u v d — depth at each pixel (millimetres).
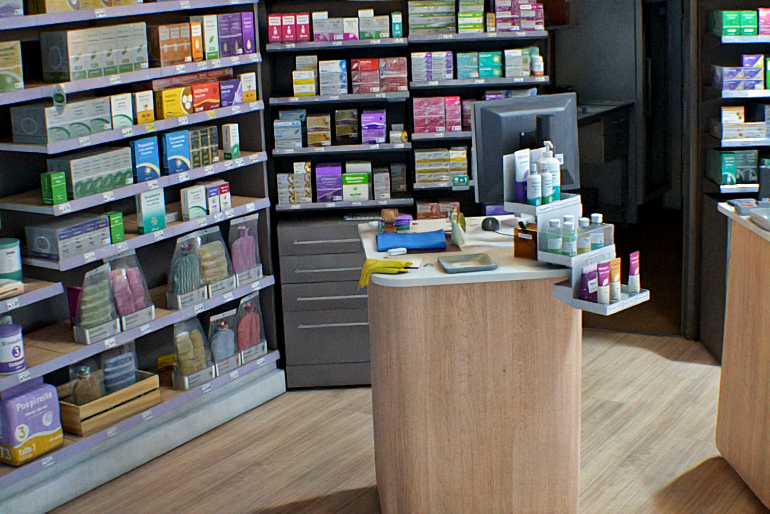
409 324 3694
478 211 5798
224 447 4934
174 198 5378
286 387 5615
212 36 4939
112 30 4457
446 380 3745
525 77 5301
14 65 4079
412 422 3773
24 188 4632
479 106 3868
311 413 5278
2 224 4555
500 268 3612
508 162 3657
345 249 5400
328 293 5446
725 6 5596
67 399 4817
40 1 4174
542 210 3604
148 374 4897
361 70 5271
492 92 5552
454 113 5329
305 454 4835
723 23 5313
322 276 5426
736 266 4281
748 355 4199
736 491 4288
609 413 5115
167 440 4889
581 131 7962
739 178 5565
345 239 5351
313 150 5331
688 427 4911
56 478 4397
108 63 4459
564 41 8480
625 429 4932
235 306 5605
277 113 5659
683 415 5043
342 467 4696
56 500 4385
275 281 5776
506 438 3808
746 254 4171
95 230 4495
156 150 4732
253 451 4883
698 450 4674
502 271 3577
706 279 5821
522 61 5283
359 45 5226
